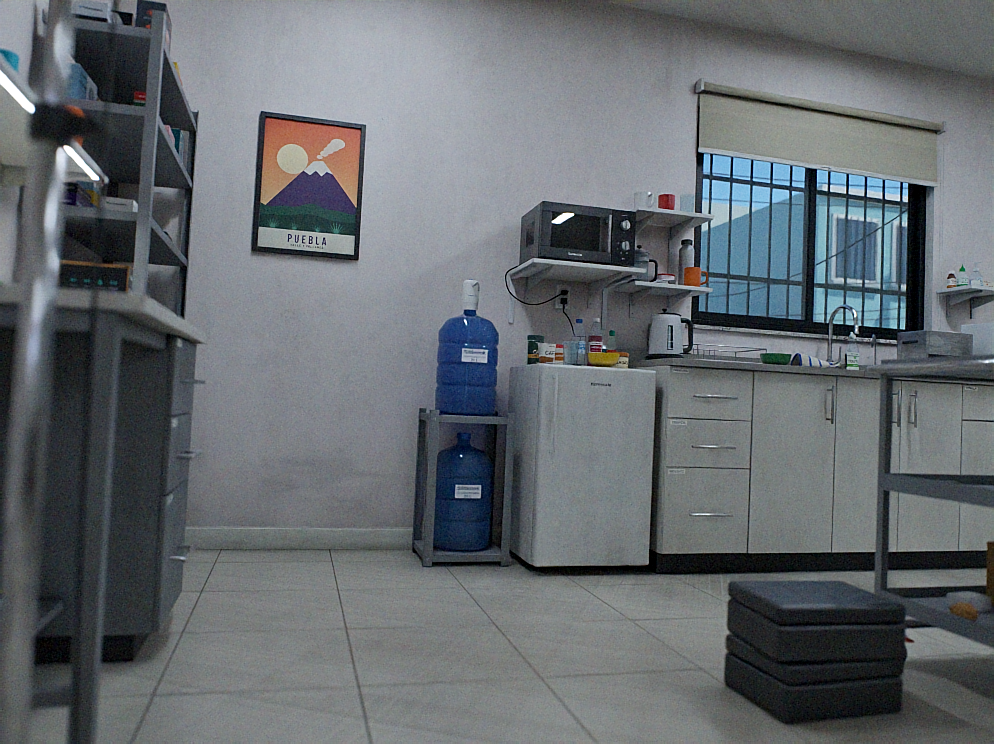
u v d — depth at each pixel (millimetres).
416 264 3501
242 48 3331
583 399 3083
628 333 3760
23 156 2016
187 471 2250
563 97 3709
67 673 1778
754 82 3986
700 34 3912
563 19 3721
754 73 3987
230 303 3289
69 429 1846
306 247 3369
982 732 1679
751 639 1812
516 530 3272
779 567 3322
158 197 3226
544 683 1872
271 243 3332
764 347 3954
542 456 3032
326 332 3389
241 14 3334
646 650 2162
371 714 1641
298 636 2142
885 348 4148
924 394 3481
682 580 3068
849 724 1698
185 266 3186
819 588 1891
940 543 3481
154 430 1895
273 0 3371
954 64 4244
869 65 4177
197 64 3281
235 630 2167
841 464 3355
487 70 3615
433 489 3109
